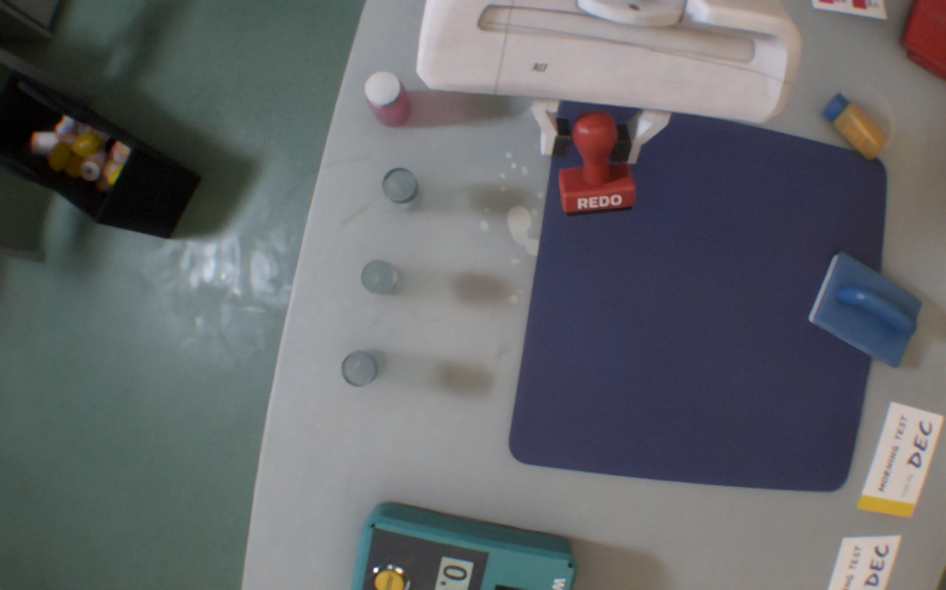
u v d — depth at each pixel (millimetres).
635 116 405
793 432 575
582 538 575
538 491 577
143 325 1461
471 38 338
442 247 584
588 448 575
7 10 1244
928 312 582
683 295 579
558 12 329
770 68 344
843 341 577
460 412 579
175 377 1457
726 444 574
